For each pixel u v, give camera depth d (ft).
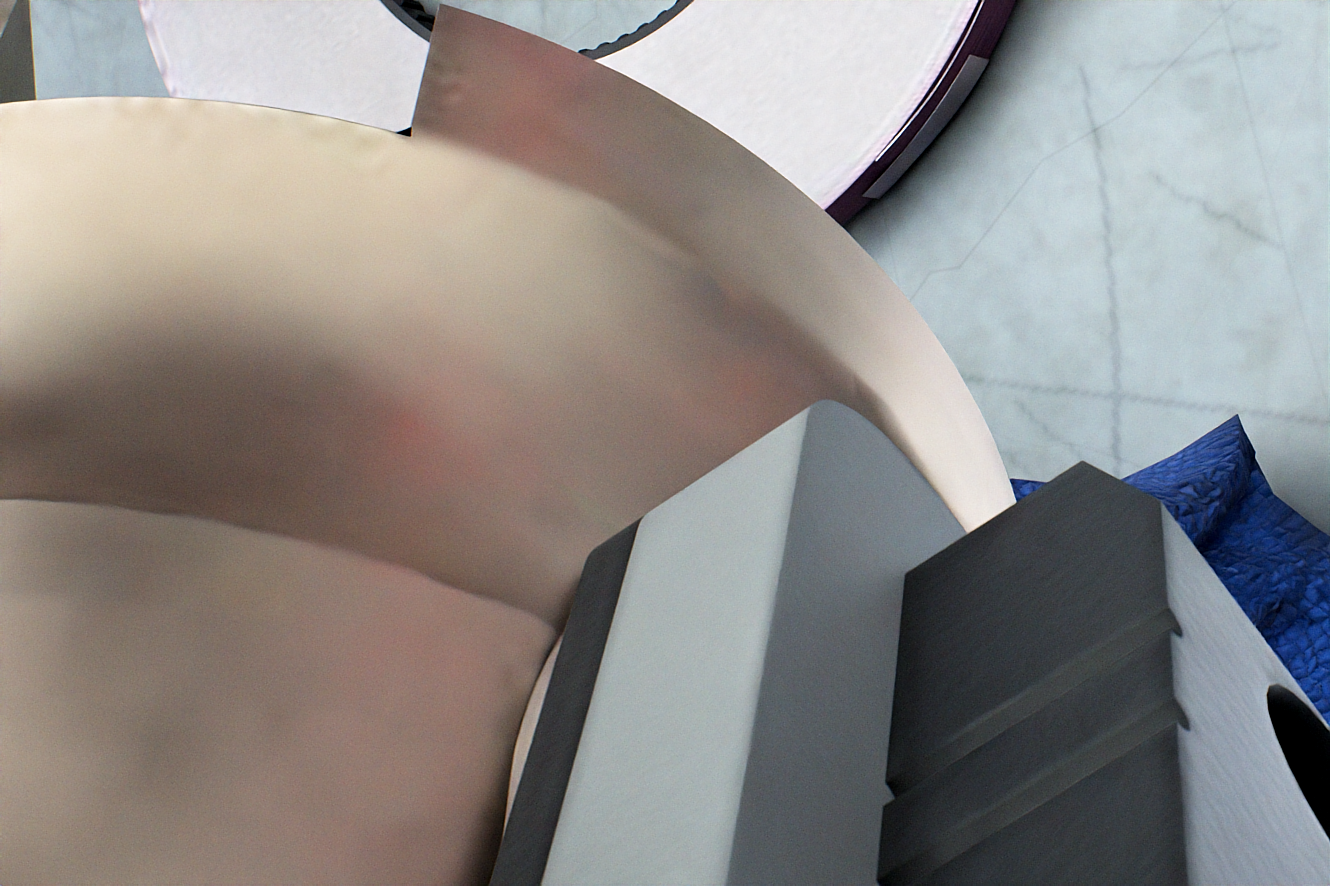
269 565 0.249
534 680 0.252
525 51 0.316
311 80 1.083
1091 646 0.228
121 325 0.278
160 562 0.246
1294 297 0.957
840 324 0.319
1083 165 0.988
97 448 0.262
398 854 0.231
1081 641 0.229
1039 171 0.994
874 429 0.277
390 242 0.292
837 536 0.252
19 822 0.221
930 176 1.009
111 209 0.288
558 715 0.239
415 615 0.250
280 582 0.247
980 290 0.999
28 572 0.242
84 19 1.155
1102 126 0.987
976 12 0.983
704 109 1.020
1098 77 0.989
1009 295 0.995
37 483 0.253
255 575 0.247
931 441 0.325
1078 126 0.990
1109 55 0.988
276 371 0.277
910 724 0.236
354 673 0.243
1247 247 0.965
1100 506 0.248
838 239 0.330
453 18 0.315
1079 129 0.990
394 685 0.244
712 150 0.322
